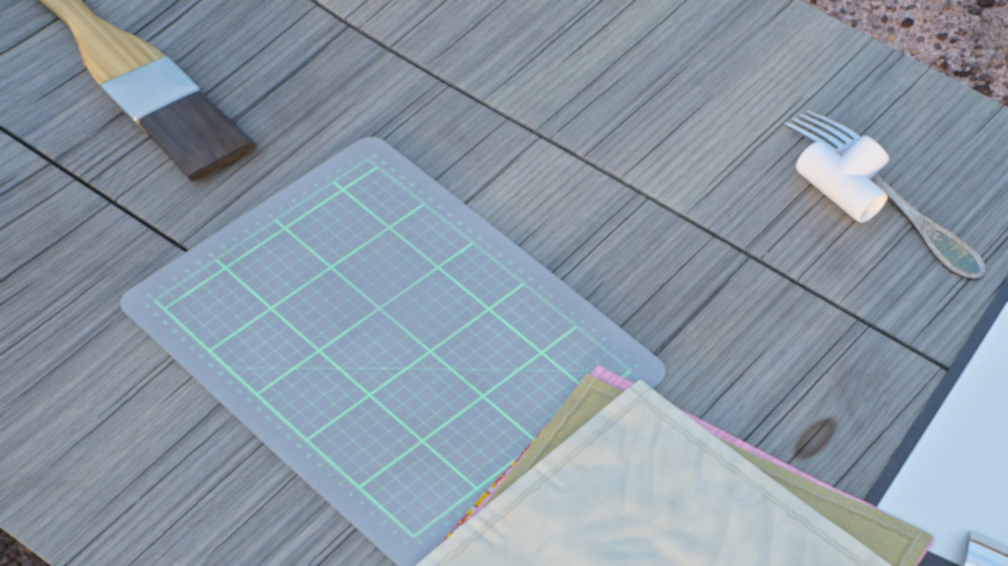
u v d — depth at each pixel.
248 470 0.492
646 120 0.562
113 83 0.550
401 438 0.495
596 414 0.496
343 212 0.539
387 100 0.567
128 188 0.547
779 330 0.518
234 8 0.586
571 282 0.527
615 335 0.514
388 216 0.538
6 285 0.526
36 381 0.508
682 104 0.566
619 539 0.475
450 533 0.477
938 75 0.573
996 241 0.536
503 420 0.498
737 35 0.583
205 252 0.531
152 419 0.501
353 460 0.491
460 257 0.530
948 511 0.480
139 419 0.501
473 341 0.513
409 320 0.517
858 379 0.508
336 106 0.566
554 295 0.522
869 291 0.525
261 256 0.530
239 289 0.523
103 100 0.564
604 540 0.475
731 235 0.537
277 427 0.497
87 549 0.478
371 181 0.546
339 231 0.535
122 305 0.520
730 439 0.495
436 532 0.479
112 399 0.505
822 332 0.517
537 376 0.506
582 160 0.558
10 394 0.505
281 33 0.582
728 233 0.537
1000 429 0.494
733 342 0.515
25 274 0.528
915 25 1.548
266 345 0.512
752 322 0.519
